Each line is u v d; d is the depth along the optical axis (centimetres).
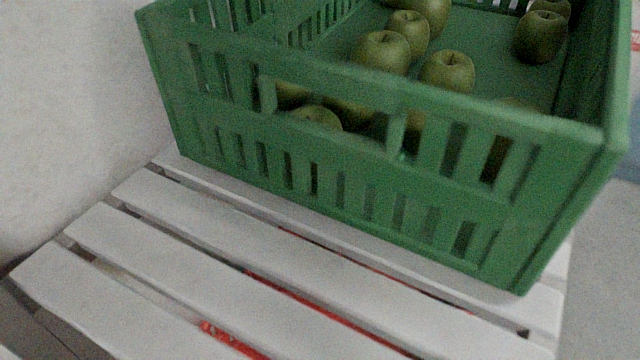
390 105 29.3
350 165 35.5
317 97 56.7
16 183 39.6
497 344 33.4
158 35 37.0
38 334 39.9
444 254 37.2
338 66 29.7
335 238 41.0
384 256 39.5
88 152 45.5
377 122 52.6
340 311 36.2
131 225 42.3
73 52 40.1
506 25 72.5
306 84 32.0
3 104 36.1
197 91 40.0
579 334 158.5
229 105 38.7
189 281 37.6
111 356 61.0
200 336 34.0
